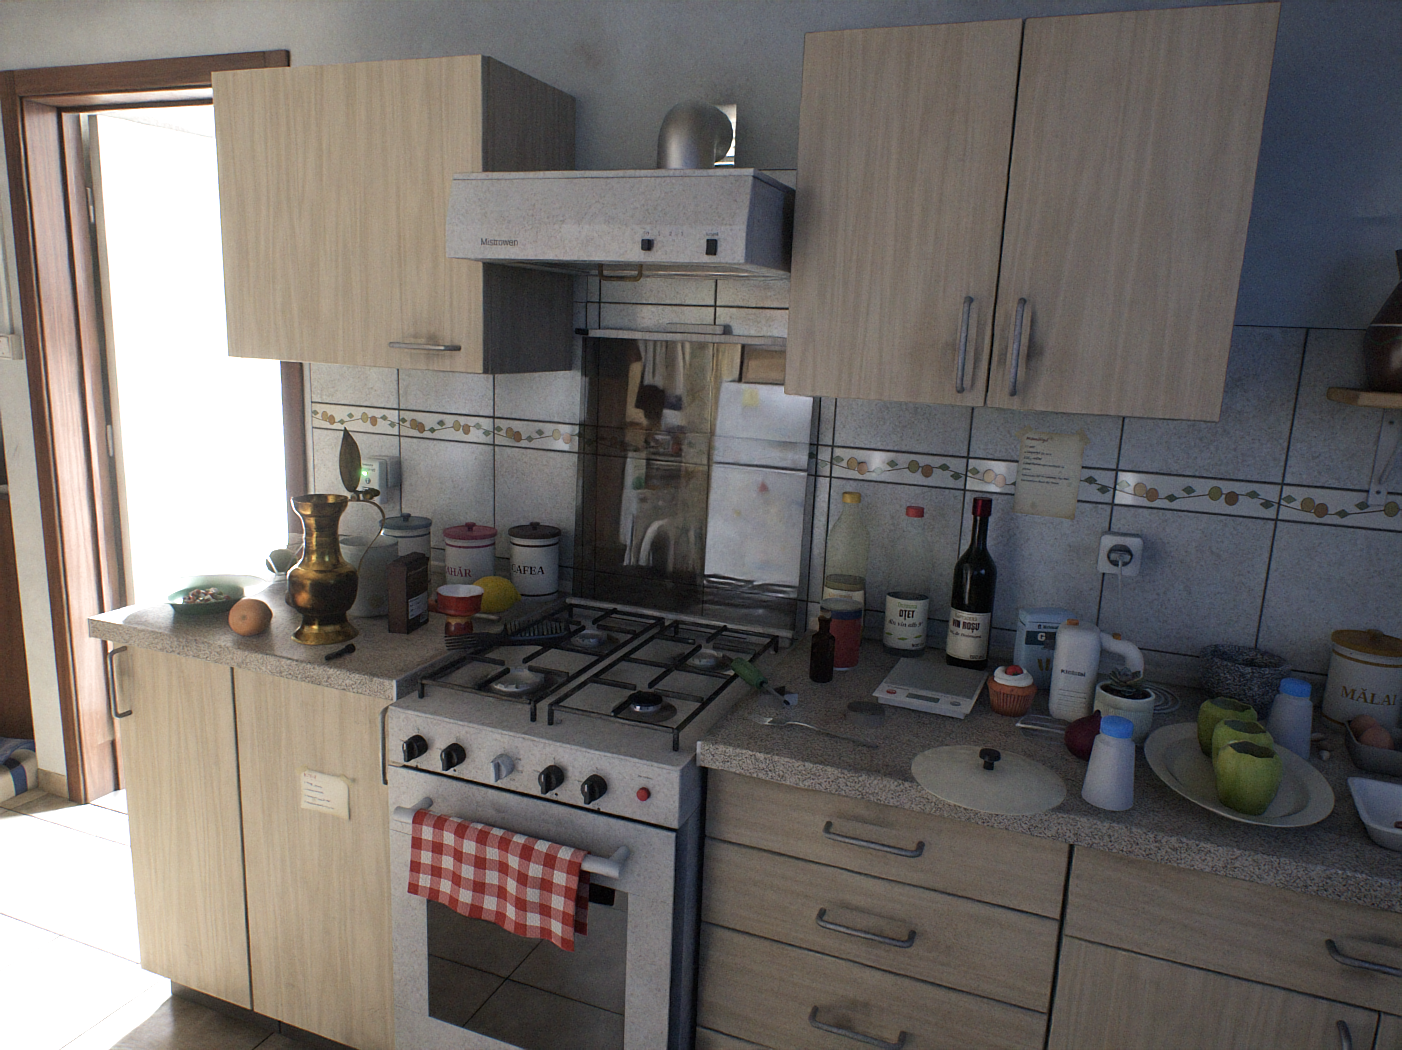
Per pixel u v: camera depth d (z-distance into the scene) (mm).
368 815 1675
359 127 1720
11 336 2557
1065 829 1203
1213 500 1620
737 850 1423
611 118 1883
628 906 1412
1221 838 1160
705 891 1456
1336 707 1500
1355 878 1094
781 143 1774
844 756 1340
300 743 1703
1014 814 1195
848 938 1383
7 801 2813
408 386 2163
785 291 1820
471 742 1471
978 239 1383
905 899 1341
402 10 2006
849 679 1639
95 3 2294
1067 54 1302
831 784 1306
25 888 2402
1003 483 1737
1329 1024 1170
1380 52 1436
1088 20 1287
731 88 1790
